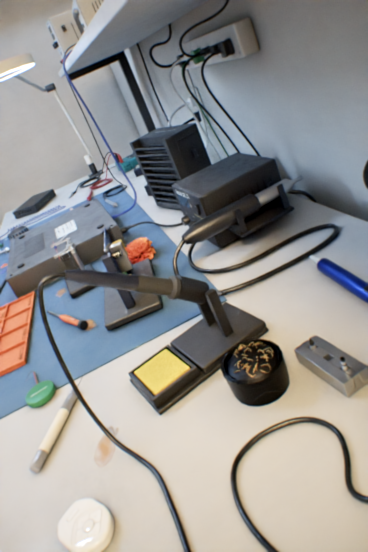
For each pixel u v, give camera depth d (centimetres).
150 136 100.5
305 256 63.9
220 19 90.3
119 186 142.0
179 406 47.8
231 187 74.1
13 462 50.0
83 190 160.9
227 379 44.0
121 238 95.2
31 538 40.4
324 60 65.4
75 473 45.1
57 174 238.9
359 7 54.4
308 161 83.8
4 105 223.2
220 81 105.1
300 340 49.6
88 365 60.9
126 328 65.6
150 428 46.6
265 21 75.2
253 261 68.4
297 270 62.2
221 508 36.0
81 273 44.6
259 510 34.7
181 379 48.8
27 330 75.7
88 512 39.1
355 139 67.3
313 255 64.0
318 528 31.9
